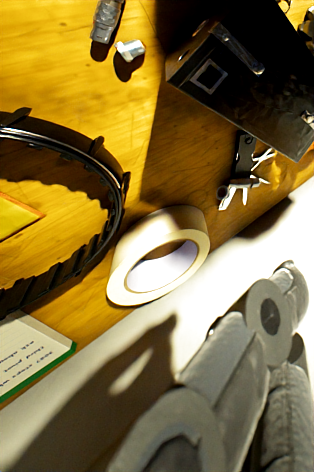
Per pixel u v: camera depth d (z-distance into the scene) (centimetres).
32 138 13.1
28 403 22.1
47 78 15.1
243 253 31.6
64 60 15.2
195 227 23.5
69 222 19.0
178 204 25.2
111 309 24.8
